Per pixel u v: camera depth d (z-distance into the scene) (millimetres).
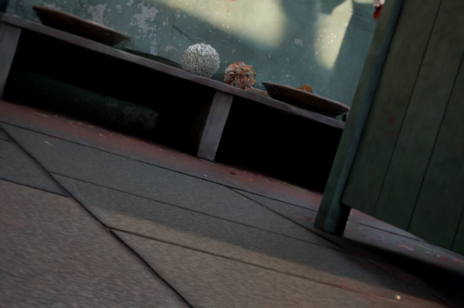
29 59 3961
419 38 2236
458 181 1964
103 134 3365
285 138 4343
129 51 3830
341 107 3892
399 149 2189
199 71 3753
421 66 2198
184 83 4055
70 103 4035
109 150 2737
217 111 3722
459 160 1980
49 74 3993
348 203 2326
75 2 3987
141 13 4075
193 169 3011
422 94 2164
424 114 2136
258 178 3613
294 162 4371
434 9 2211
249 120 4281
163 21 4108
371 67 2360
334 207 2365
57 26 3564
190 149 3789
